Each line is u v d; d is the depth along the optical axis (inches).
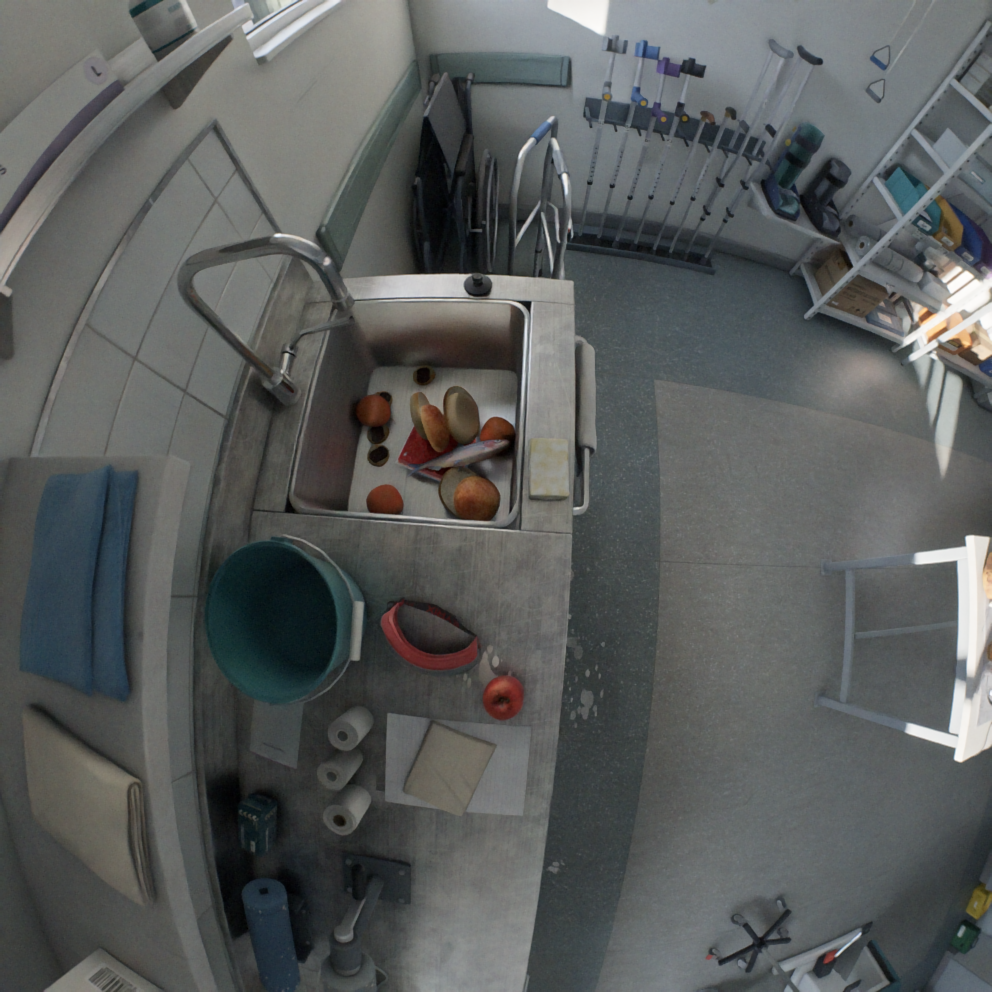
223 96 12.27
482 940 18.75
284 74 15.88
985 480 61.06
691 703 54.57
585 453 27.80
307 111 20.31
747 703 54.19
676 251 69.83
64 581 6.17
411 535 24.21
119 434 13.41
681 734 53.65
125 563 7.00
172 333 15.66
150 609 7.03
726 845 49.13
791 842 48.22
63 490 6.75
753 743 52.79
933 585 56.58
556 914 47.51
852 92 25.88
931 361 67.53
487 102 45.36
